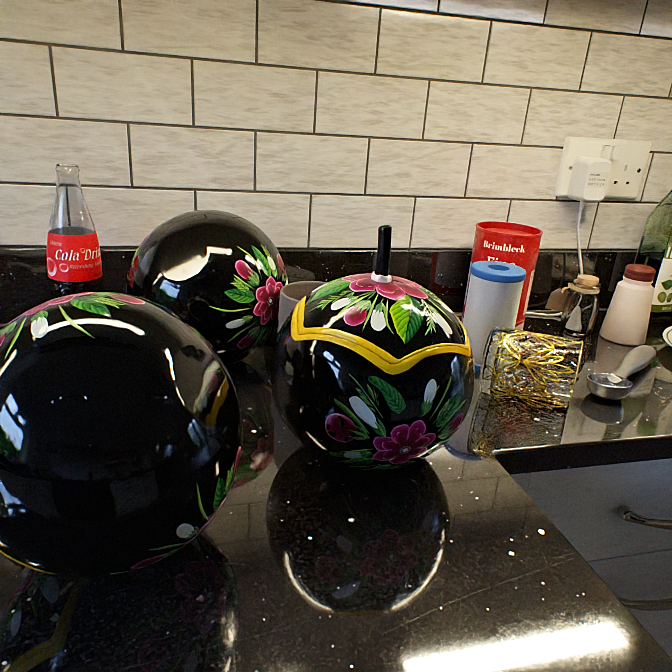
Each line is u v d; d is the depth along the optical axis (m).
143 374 0.325
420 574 0.407
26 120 0.686
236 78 0.725
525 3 0.781
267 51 0.723
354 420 0.439
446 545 0.435
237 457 0.385
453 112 0.811
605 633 0.373
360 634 0.358
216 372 0.378
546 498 0.636
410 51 0.766
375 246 0.856
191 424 0.336
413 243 0.869
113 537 0.316
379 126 0.792
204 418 0.347
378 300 0.458
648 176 0.930
